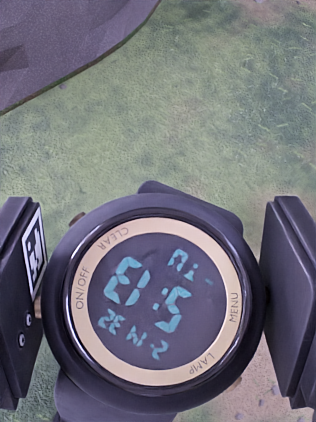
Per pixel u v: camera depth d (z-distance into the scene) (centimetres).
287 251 8.6
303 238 8.3
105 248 9.4
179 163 16.8
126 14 18.0
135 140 16.9
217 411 14.2
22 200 9.9
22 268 8.8
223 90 18.1
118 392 8.5
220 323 9.2
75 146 16.6
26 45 15.6
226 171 16.9
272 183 17.0
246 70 18.6
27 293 9.1
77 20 16.3
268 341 9.9
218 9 19.6
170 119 17.4
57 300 9.0
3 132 16.5
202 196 16.5
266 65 18.8
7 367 7.8
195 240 9.7
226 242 9.6
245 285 9.4
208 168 16.9
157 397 8.6
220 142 17.3
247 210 16.5
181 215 9.7
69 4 15.6
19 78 16.3
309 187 17.2
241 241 9.8
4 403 8.2
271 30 19.6
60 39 16.2
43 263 10.5
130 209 9.7
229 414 14.2
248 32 19.4
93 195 16.1
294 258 8.2
